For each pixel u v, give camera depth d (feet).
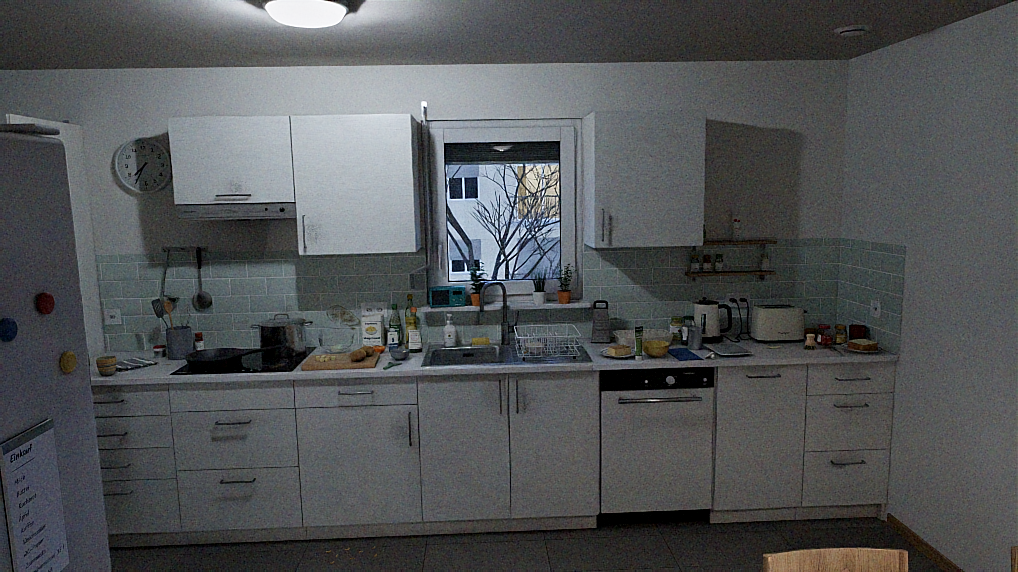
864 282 12.241
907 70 10.895
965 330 9.744
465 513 11.418
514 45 10.774
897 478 11.436
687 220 11.715
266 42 10.214
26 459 2.864
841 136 12.778
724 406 11.354
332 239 11.494
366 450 11.188
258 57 11.314
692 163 11.581
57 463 3.110
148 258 12.519
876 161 11.802
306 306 12.771
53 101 12.075
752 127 12.682
